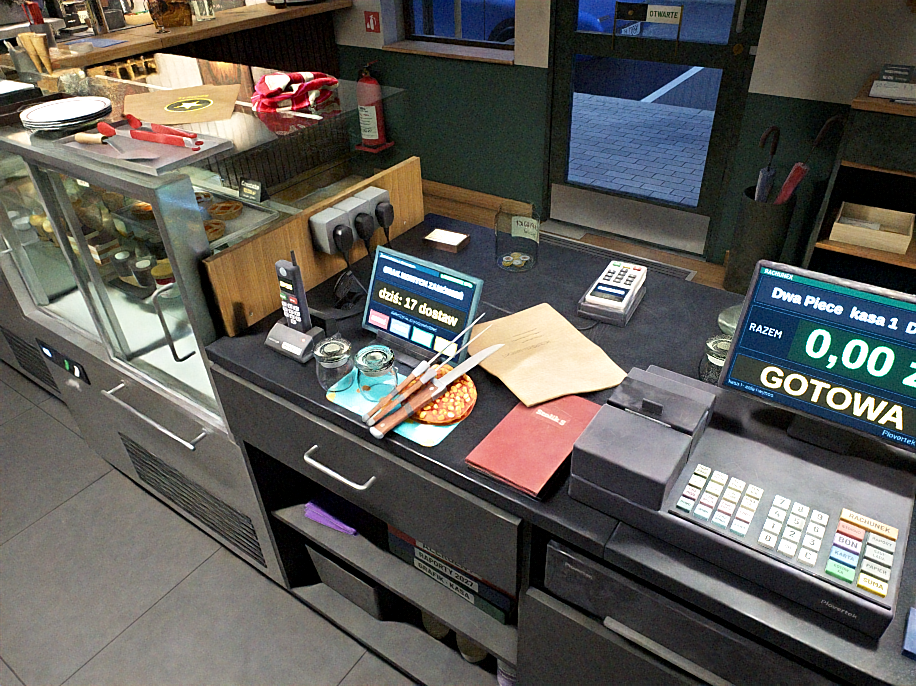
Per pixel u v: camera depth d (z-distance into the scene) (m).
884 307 0.804
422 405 1.056
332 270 1.474
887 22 2.439
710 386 1.036
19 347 2.431
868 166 2.350
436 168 4.081
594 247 3.510
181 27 3.162
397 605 1.687
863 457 0.899
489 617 1.312
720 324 1.239
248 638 1.752
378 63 3.928
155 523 2.085
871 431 0.833
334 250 1.386
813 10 2.555
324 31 3.929
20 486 2.236
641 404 0.918
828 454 0.906
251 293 1.299
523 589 1.052
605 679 1.010
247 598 1.851
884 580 0.739
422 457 1.009
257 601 1.843
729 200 3.126
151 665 1.698
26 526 2.092
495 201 3.929
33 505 2.164
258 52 3.599
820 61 2.627
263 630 1.769
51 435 2.445
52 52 2.668
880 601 0.722
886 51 2.485
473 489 0.972
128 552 1.995
